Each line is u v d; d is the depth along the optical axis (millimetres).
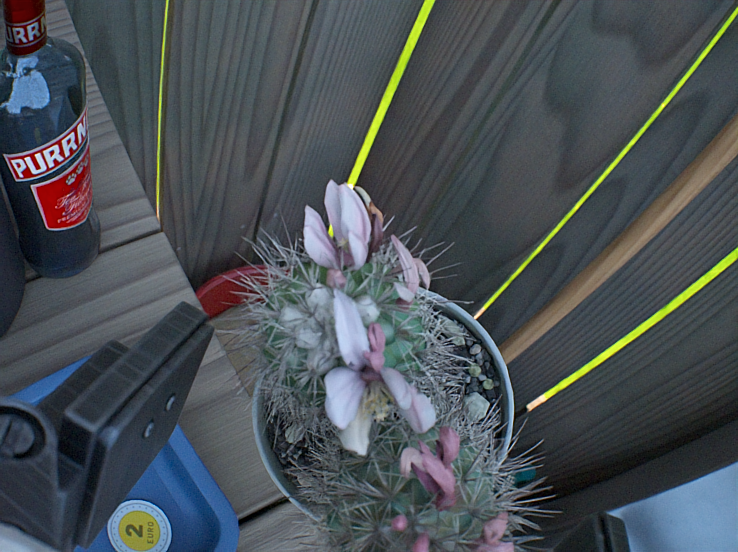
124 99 613
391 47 795
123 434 77
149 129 677
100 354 94
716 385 584
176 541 218
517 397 896
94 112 314
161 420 99
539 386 845
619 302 673
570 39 595
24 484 60
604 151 617
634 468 702
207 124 732
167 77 627
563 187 685
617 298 674
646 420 690
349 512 112
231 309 1058
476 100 750
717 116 487
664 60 511
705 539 484
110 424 75
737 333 543
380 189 1004
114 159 302
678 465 561
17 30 154
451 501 101
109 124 312
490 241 827
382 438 124
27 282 257
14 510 57
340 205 110
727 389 572
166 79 632
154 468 231
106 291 266
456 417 142
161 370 89
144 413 84
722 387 577
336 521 116
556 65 625
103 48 535
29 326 247
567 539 110
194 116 705
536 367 837
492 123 742
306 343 106
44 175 199
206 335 102
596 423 768
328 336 103
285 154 885
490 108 741
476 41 709
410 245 1015
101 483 76
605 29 553
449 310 157
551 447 865
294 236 1131
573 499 778
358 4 686
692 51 481
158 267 280
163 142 719
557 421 835
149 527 216
